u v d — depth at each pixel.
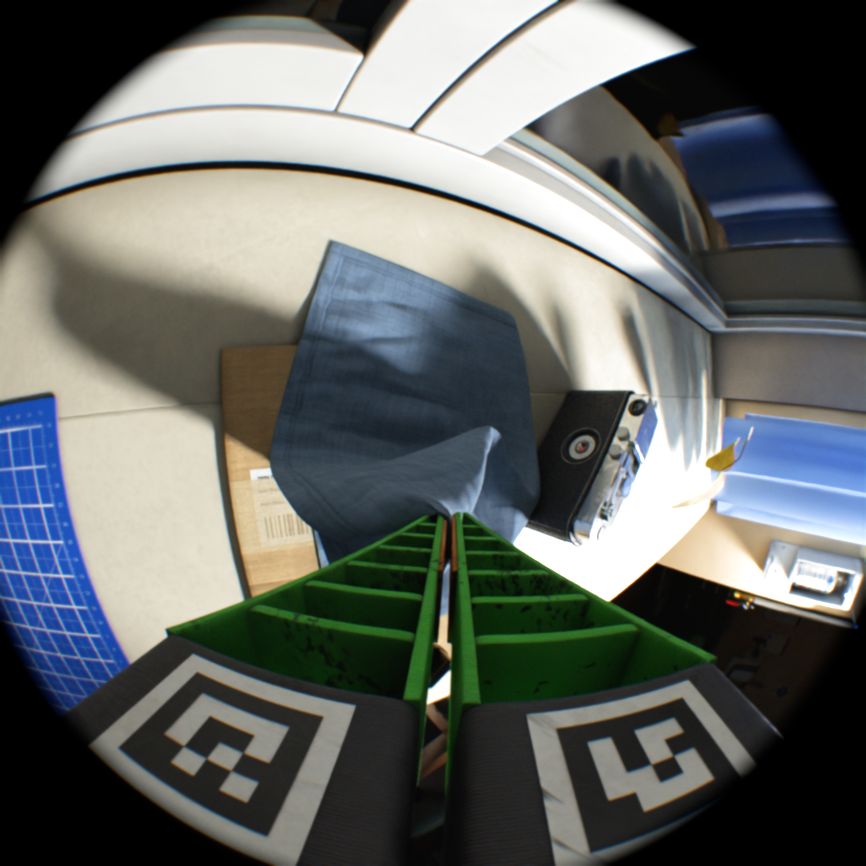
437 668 0.242
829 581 0.330
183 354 0.160
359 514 0.106
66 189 0.095
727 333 0.592
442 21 0.063
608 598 0.432
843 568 0.293
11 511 0.086
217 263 0.162
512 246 0.272
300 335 0.195
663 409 0.456
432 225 0.231
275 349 0.184
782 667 1.169
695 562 0.837
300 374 0.192
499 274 0.266
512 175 0.200
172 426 0.160
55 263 0.095
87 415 0.128
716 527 0.780
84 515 0.128
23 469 0.096
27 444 0.098
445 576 0.258
